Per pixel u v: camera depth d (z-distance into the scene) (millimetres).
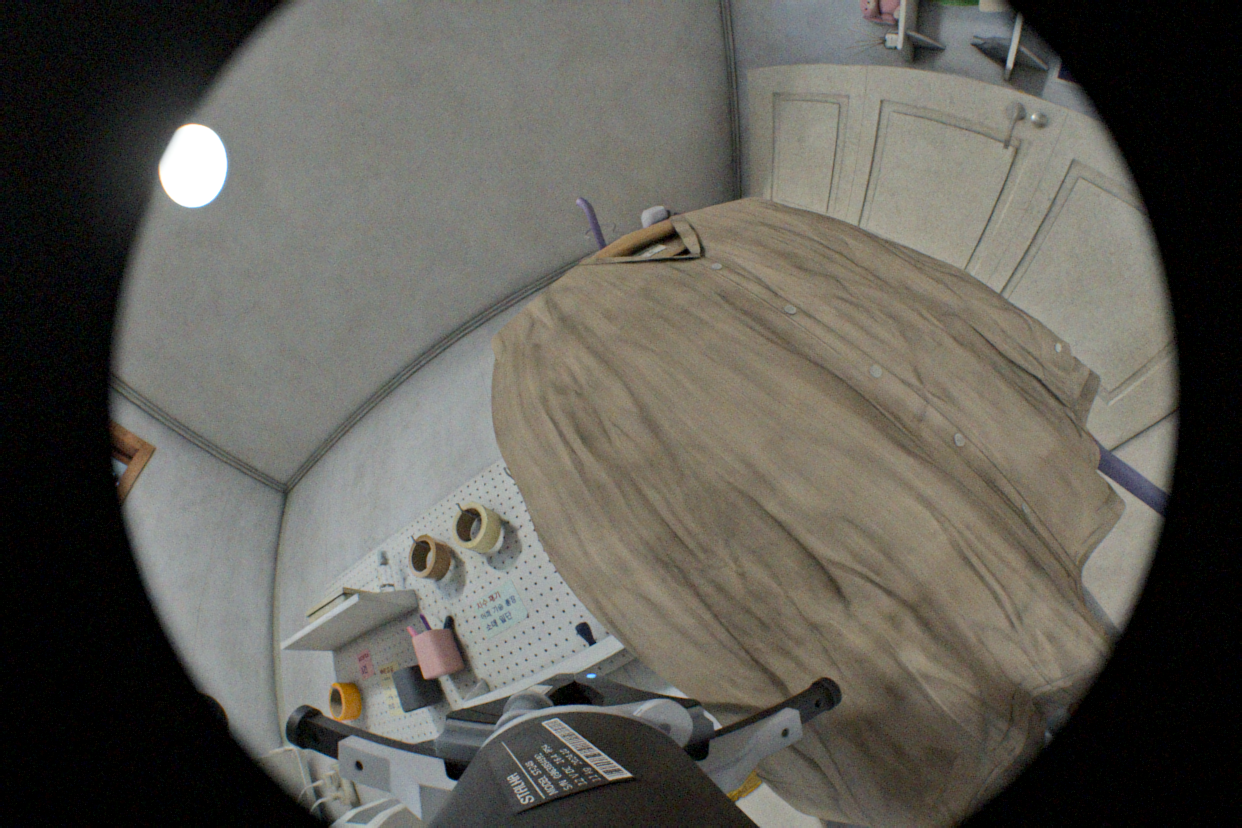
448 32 286
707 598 100
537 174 831
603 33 506
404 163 519
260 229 279
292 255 410
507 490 560
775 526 122
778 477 136
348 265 585
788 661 76
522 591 421
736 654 81
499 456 643
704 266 248
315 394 695
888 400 150
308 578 428
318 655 269
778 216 296
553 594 414
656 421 171
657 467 153
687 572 109
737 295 221
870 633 76
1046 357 94
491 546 461
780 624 89
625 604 110
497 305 1085
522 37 412
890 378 151
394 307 798
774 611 94
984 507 71
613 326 226
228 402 371
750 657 80
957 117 256
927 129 358
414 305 852
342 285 604
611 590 116
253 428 493
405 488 623
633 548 120
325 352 665
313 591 401
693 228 308
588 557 129
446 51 332
